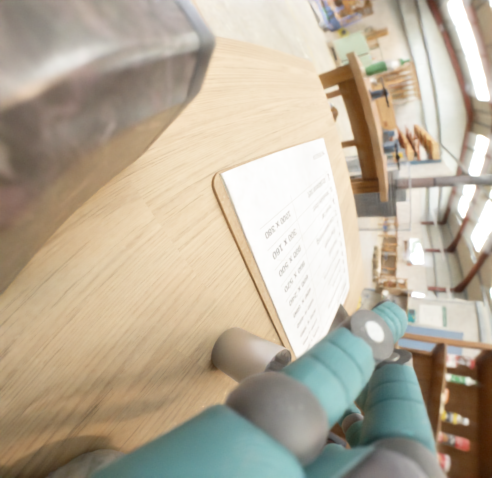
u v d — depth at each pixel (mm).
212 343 112
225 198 116
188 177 99
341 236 298
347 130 3350
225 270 121
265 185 142
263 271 142
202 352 106
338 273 291
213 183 109
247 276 136
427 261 7271
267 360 89
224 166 118
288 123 179
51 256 51
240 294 131
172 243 94
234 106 122
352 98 671
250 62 133
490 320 3125
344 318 304
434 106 5504
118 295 72
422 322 2371
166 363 87
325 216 239
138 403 72
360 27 4940
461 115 4932
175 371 91
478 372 759
